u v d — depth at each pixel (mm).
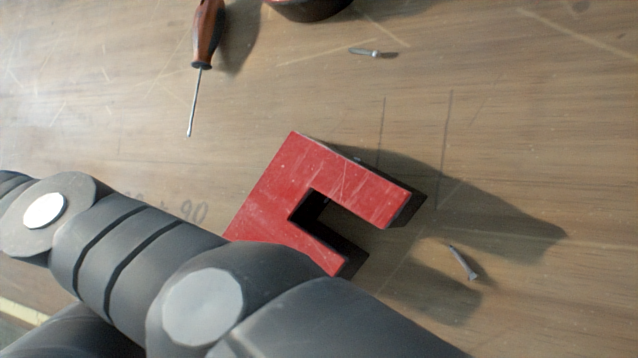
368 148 284
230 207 339
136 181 400
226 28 360
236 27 354
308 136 278
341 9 301
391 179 252
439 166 259
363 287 276
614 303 209
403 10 280
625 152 213
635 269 206
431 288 254
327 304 54
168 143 383
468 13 258
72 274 73
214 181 350
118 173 415
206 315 56
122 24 435
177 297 59
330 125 300
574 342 216
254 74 339
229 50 356
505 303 233
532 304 227
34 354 66
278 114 324
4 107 545
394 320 54
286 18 323
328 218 294
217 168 350
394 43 281
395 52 280
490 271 239
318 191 270
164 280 64
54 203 84
